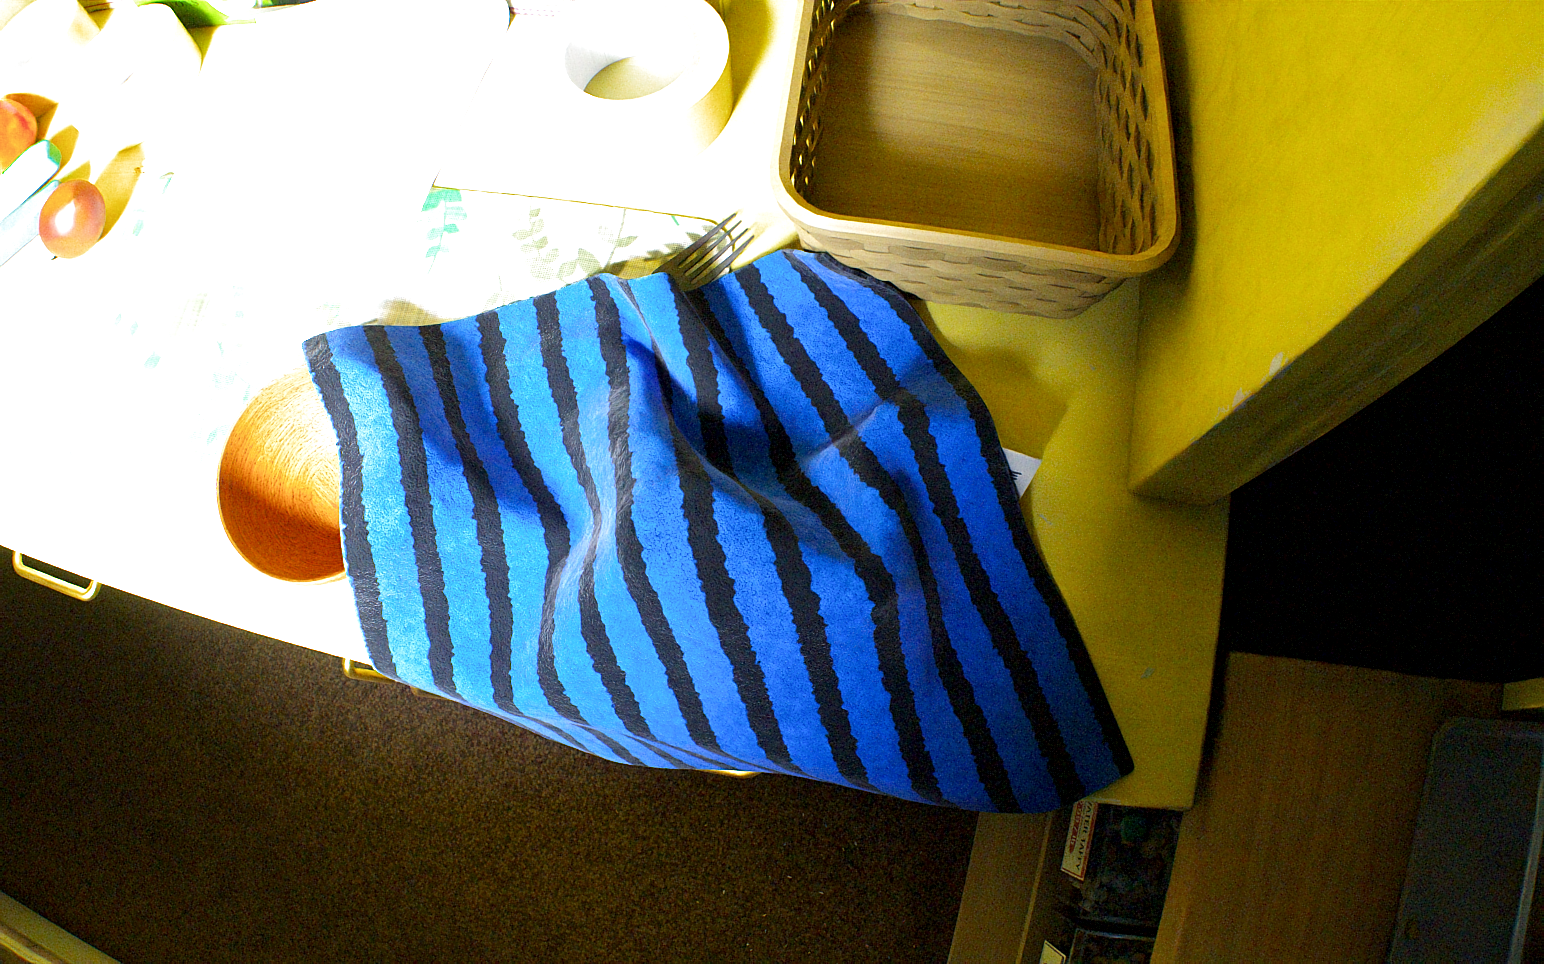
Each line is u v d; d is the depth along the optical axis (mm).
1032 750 469
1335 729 484
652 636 450
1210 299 409
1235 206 384
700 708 467
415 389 480
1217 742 488
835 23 572
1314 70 294
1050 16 557
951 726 475
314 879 1309
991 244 436
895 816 1315
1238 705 492
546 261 547
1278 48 330
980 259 461
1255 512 1403
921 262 480
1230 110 394
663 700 469
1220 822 476
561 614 470
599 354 517
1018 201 545
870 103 565
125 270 563
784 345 529
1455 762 468
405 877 1309
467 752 1356
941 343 529
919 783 470
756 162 562
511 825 1327
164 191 578
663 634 448
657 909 1292
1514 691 465
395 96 587
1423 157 214
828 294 530
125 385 541
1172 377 453
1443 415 1081
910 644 461
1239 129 381
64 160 600
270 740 1365
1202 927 460
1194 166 448
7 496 529
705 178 560
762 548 437
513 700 485
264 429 491
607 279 519
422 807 1336
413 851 1320
